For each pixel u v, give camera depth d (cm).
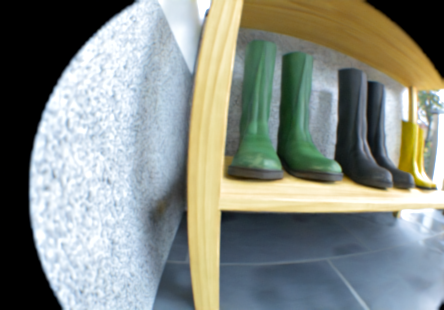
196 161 24.4
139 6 12.7
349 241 65.1
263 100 45.0
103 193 17.2
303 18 46.5
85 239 13.2
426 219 90.8
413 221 86.8
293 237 66.7
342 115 55.2
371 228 76.9
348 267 49.5
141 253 29.0
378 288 39.1
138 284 25.7
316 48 67.3
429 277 38.3
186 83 56.8
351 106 51.1
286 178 41.9
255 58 42.7
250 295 38.7
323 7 36.7
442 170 105.9
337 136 60.3
